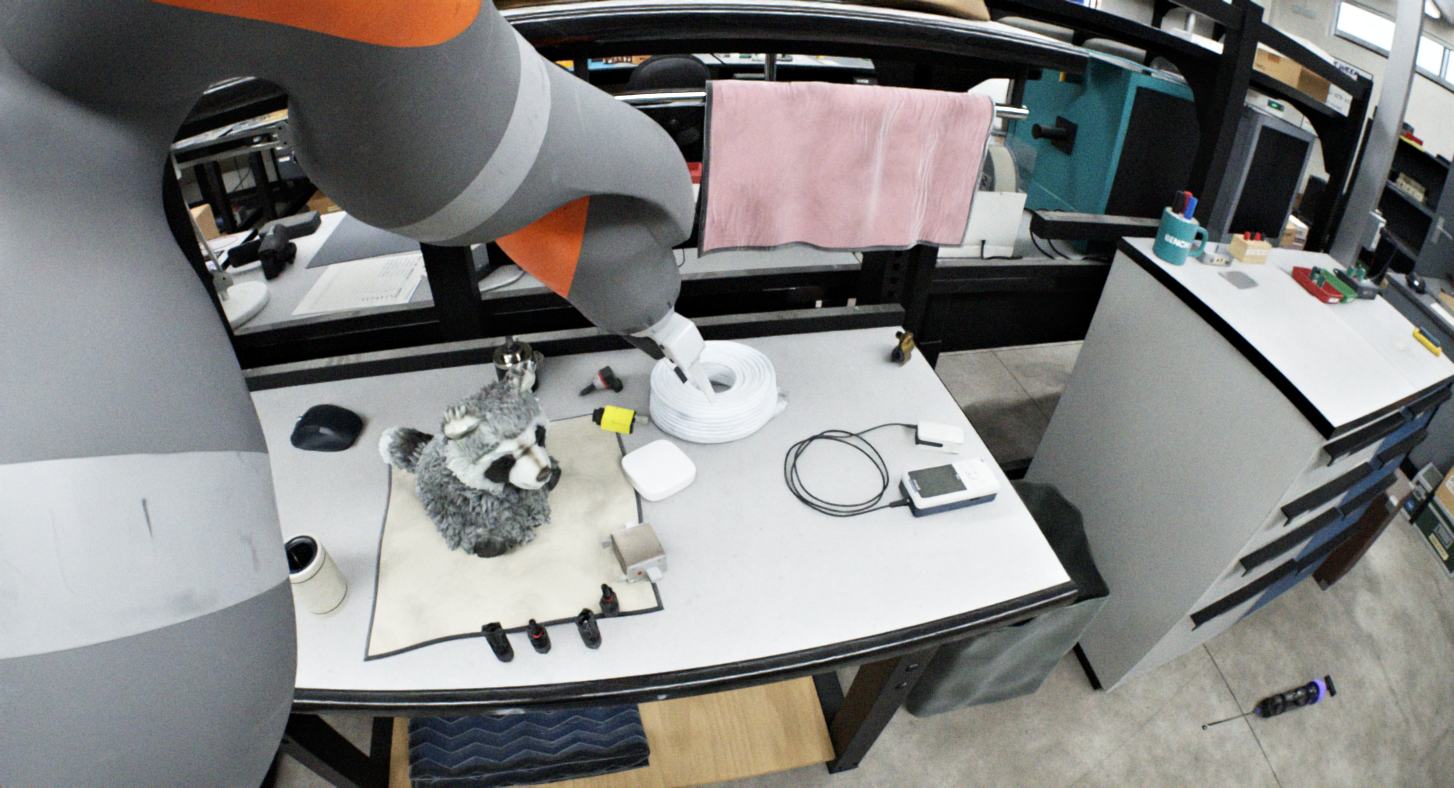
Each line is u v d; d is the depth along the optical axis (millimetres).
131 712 66
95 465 72
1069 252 1313
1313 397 662
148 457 84
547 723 1061
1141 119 1077
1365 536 1149
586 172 346
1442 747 699
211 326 115
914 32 460
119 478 76
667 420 782
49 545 60
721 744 1064
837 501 716
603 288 489
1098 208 1209
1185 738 1065
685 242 1016
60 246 74
